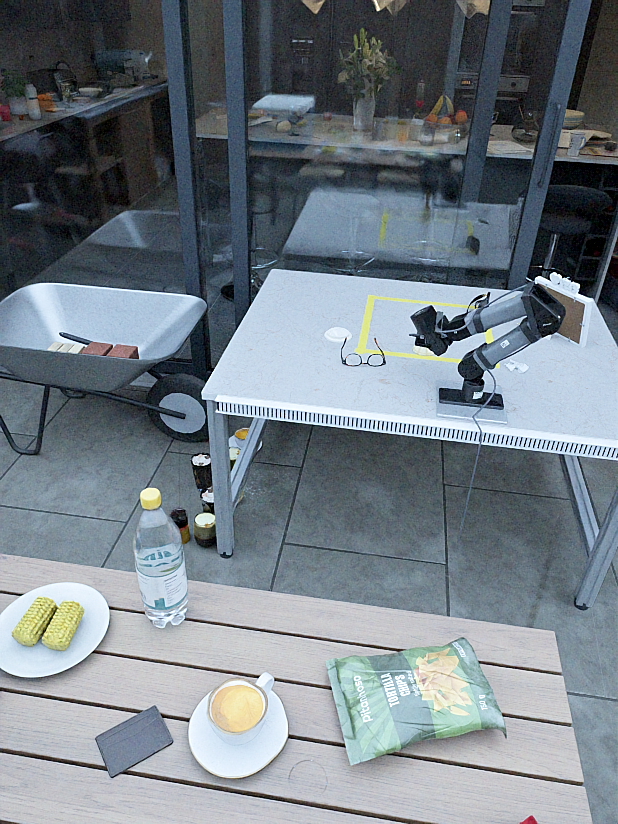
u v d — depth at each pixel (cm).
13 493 255.9
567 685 193.0
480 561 233.7
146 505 103.3
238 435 281.4
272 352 211.4
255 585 220.9
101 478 265.1
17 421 296.5
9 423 295.0
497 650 116.3
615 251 491.9
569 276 408.7
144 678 109.4
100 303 286.0
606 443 175.4
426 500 260.2
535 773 98.3
